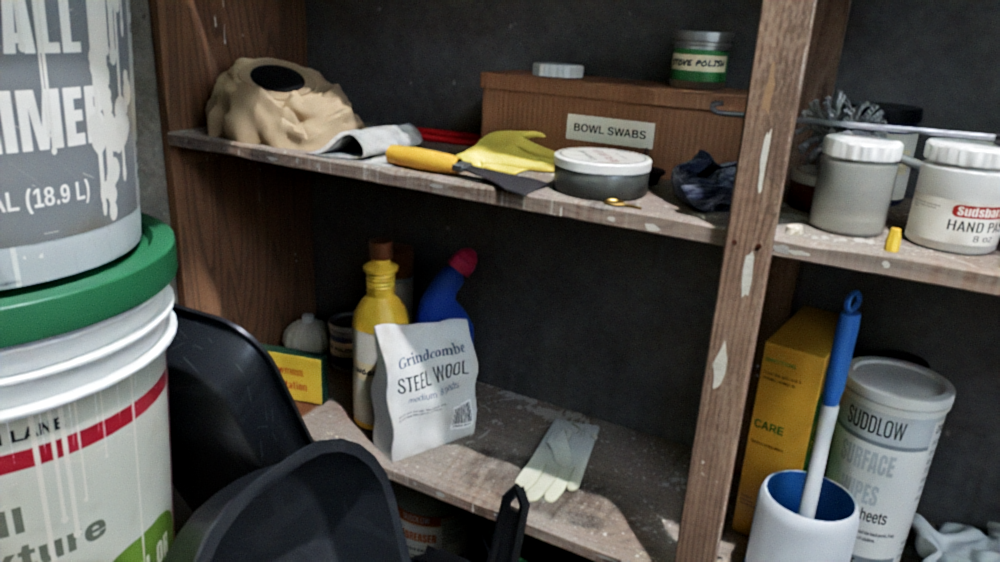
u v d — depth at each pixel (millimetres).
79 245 552
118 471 608
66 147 524
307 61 1350
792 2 652
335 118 1053
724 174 806
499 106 1049
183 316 777
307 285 1470
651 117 952
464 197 897
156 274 595
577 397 1260
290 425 824
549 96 1010
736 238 731
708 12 996
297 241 1420
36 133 503
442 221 1299
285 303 1426
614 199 833
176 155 1149
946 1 866
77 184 538
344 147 1018
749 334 751
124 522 627
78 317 528
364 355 1132
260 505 763
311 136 1035
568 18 1092
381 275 1104
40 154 509
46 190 519
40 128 505
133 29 1068
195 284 1231
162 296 653
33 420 536
